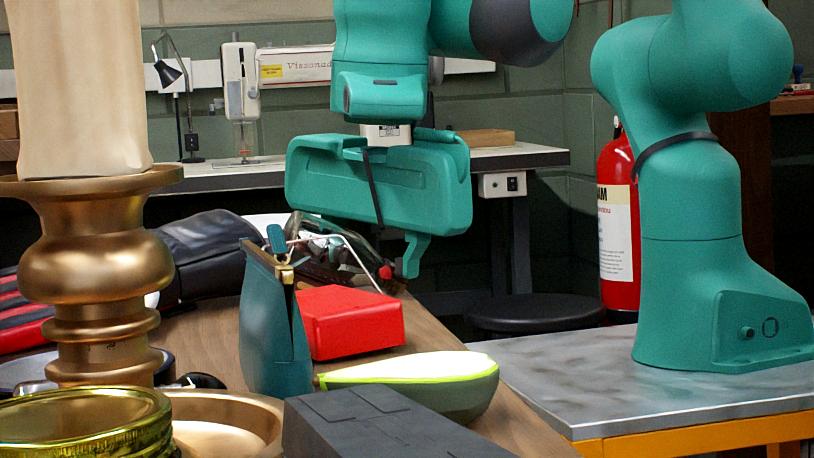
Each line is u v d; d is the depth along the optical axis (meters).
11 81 2.988
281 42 3.126
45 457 0.373
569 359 1.389
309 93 3.152
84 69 0.541
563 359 1.391
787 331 1.342
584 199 3.153
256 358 0.744
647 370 1.321
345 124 3.177
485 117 3.241
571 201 3.264
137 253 0.558
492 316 2.390
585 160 3.117
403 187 1.063
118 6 0.551
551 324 2.335
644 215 1.345
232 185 2.593
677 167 1.305
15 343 0.956
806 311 1.351
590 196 3.103
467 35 1.071
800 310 1.348
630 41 1.341
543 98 3.264
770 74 1.229
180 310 1.082
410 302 1.083
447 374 0.673
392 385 0.668
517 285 2.886
